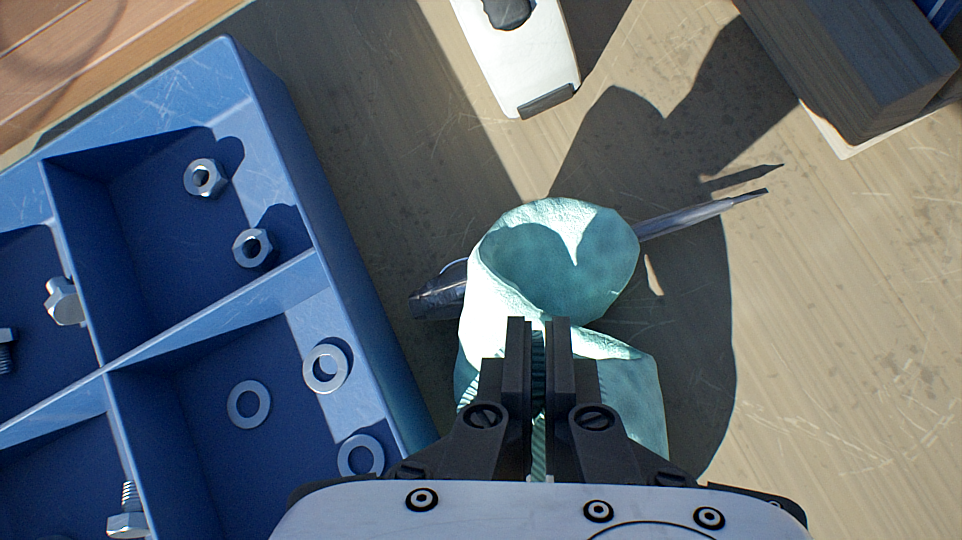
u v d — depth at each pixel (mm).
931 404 237
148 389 286
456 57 305
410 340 286
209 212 316
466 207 291
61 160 303
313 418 286
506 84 263
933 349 240
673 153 274
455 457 152
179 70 287
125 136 308
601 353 253
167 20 1385
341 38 321
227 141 321
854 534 236
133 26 1391
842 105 234
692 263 265
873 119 221
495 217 287
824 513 239
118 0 1413
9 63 1453
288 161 267
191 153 324
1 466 312
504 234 245
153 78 286
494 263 247
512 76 260
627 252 254
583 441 155
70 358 319
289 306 294
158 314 312
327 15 325
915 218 249
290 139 284
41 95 1416
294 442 286
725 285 260
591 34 292
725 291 260
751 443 248
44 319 327
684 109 277
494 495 131
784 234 259
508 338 190
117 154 316
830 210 256
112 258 308
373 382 239
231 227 312
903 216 250
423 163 299
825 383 246
